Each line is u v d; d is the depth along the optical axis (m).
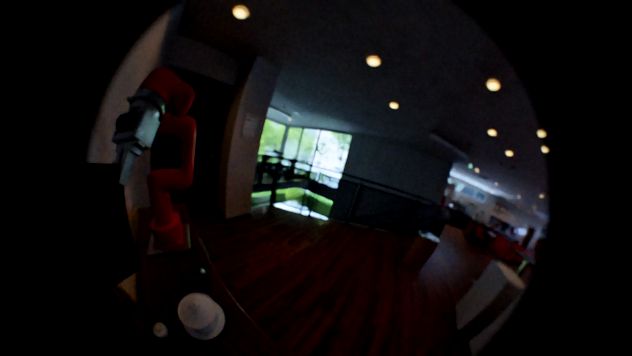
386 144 4.563
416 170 4.071
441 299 1.018
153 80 0.079
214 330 0.150
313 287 1.207
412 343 0.551
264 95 1.615
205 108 1.270
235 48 1.009
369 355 0.517
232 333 0.167
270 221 2.271
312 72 1.578
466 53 0.338
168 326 0.090
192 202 1.532
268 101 1.717
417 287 1.299
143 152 0.717
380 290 1.267
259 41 0.933
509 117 0.500
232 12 0.438
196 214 1.626
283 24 0.692
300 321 0.799
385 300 1.116
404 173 4.318
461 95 0.886
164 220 0.277
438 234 2.929
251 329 0.197
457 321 0.592
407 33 0.503
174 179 0.292
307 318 0.841
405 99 1.526
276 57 1.273
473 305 0.541
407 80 1.107
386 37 0.639
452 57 0.469
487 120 0.879
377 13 0.426
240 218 2.029
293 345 0.575
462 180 5.101
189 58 0.742
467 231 3.605
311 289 1.175
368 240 2.447
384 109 2.143
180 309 0.125
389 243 2.465
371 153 4.904
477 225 3.184
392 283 1.390
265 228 2.026
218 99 1.364
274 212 2.634
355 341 0.655
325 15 0.560
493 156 1.458
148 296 0.111
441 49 0.469
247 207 2.110
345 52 1.014
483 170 2.422
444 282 1.337
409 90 1.277
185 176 0.326
